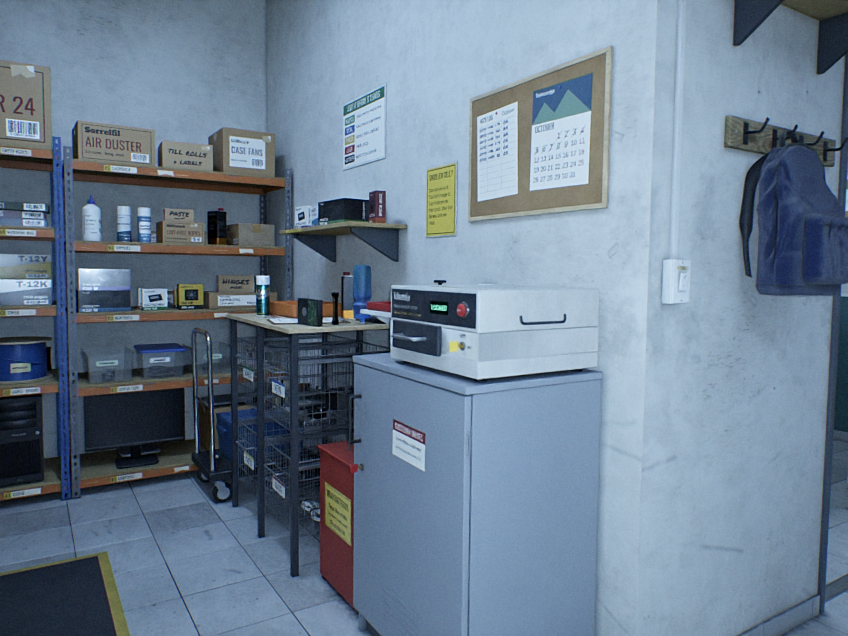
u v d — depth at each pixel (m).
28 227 2.995
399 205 2.648
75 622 2.056
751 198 1.811
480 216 2.159
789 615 2.055
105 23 3.546
